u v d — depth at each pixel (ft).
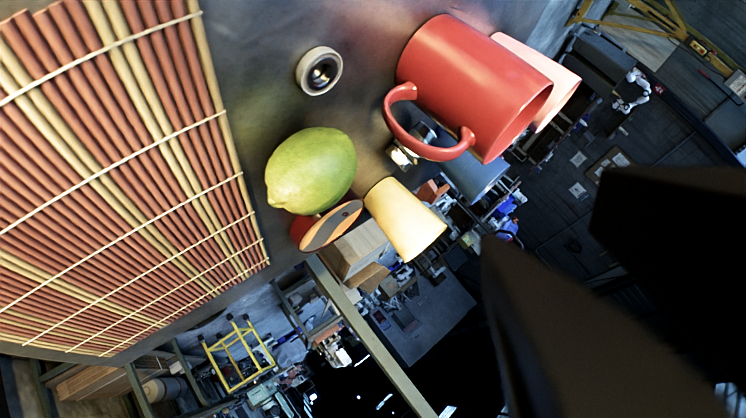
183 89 0.420
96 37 0.277
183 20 0.329
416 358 28.297
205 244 0.783
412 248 1.118
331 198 0.612
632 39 9.750
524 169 19.939
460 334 37.997
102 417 5.391
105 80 0.330
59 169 0.371
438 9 0.604
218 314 7.228
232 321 9.174
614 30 10.241
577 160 15.865
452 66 0.581
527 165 19.552
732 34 5.760
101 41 0.290
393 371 3.041
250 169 0.677
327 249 5.619
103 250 0.546
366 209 1.432
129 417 6.398
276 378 15.288
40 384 3.988
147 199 0.530
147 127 0.429
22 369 3.965
